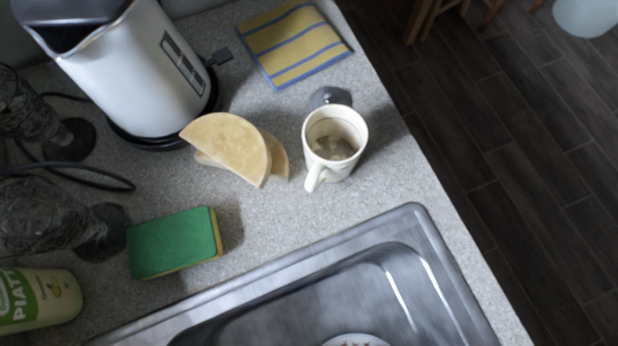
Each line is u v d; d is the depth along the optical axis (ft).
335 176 1.424
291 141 1.606
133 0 1.016
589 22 5.181
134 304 1.354
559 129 4.881
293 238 1.446
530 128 4.888
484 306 1.351
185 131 1.416
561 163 4.696
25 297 1.088
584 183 4.593
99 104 1.305
